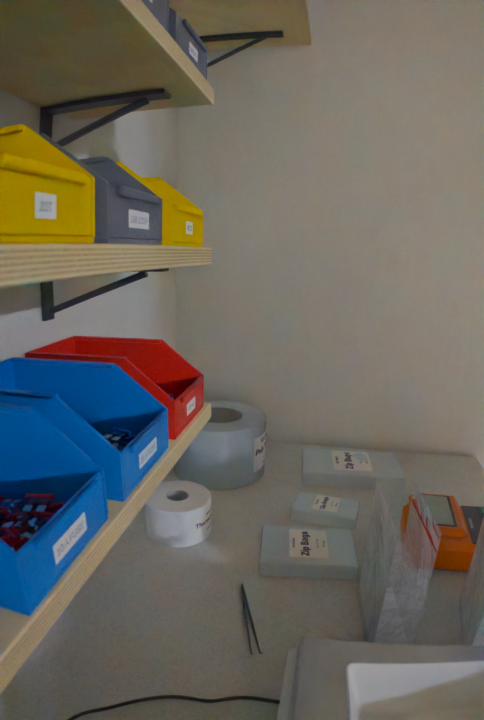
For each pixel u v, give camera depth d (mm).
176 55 331
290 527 605
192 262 432
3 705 332
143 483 351
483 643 375
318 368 908
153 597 498
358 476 750
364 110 762
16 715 324
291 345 907
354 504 666
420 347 856
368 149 781
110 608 476
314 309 880
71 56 306
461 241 789
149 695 365
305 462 798
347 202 815
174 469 800
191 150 845
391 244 819
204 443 728
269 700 330
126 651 416
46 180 199
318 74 759
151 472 369
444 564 526
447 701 266
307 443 953
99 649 415
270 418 955
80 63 322
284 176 825
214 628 454
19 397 316
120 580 524
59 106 419
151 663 403
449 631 433
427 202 784
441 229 792
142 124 683
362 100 757
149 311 796
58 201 212
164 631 447
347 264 845
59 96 398
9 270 179
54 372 416
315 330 890
